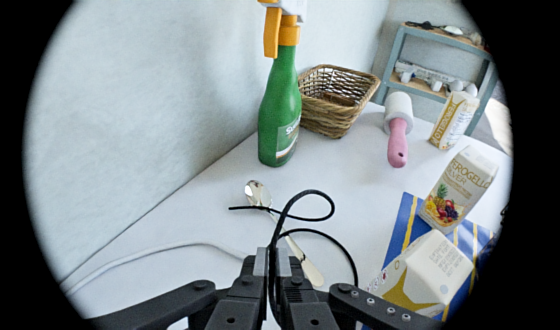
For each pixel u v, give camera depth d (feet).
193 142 0.915
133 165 0.715
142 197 0.796
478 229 0.770
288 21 0.720
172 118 0.779
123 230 0.770
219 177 0.989
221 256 0.710
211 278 0.653
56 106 0.458
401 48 3.444
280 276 0.302
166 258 0.694
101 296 0.576
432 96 2.885
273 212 0.850
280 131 0.898
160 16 0.592
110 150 0.626
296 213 0.849
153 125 0.724
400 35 2.739
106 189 0.658
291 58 0.801
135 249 0.709
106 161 0.627
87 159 0.574
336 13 1.630
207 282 0.273
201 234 0.769
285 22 0.723
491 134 6.335
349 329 0.236
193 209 0.851
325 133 1.220
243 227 0.796
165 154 0.815
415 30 2.601
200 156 0.985
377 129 1.337
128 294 0.594
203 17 0.714
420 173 1.037
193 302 0.230
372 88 1.264
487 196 0.912
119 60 0.550
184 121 0.831
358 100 1.578
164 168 0.836
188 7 0.652
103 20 0.472
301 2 0.722
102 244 0.708
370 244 0.750
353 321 0.238
